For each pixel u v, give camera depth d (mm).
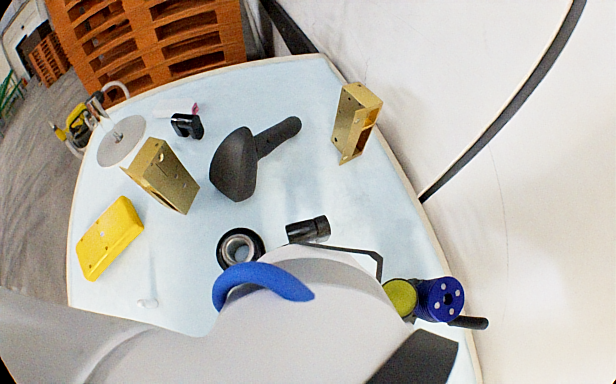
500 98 149
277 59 452
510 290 167
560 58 68
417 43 229
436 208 294
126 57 814
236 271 63
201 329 197
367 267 250
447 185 262
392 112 341
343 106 262
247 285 67
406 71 273
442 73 212
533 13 69
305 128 347
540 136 117
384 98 350
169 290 213
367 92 241
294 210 279
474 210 221
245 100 373
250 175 246
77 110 597
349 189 300
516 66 117
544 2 51
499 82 143
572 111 76
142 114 349
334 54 480
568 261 93
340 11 375
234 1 845
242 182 241
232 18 936
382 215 285
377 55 324
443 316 145
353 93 237
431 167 286
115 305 186
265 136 272
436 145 264
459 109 207
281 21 786
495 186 184
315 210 281
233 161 232
